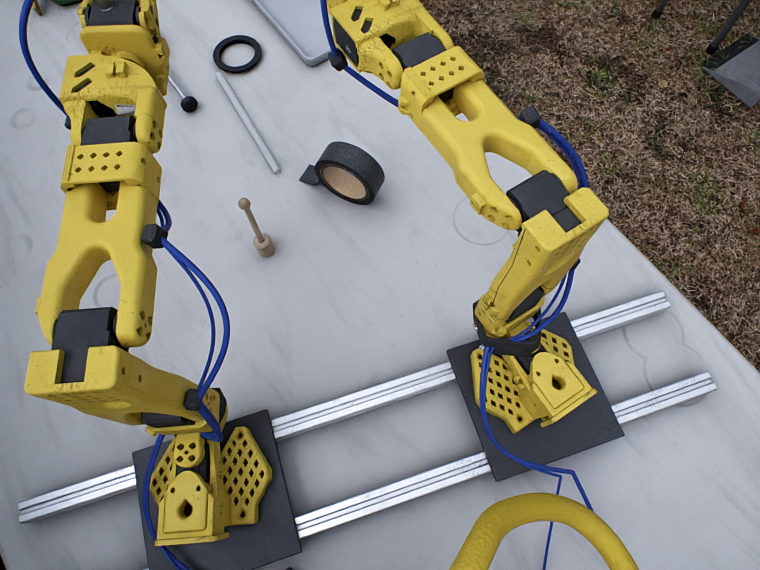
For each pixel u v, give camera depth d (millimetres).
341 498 506
